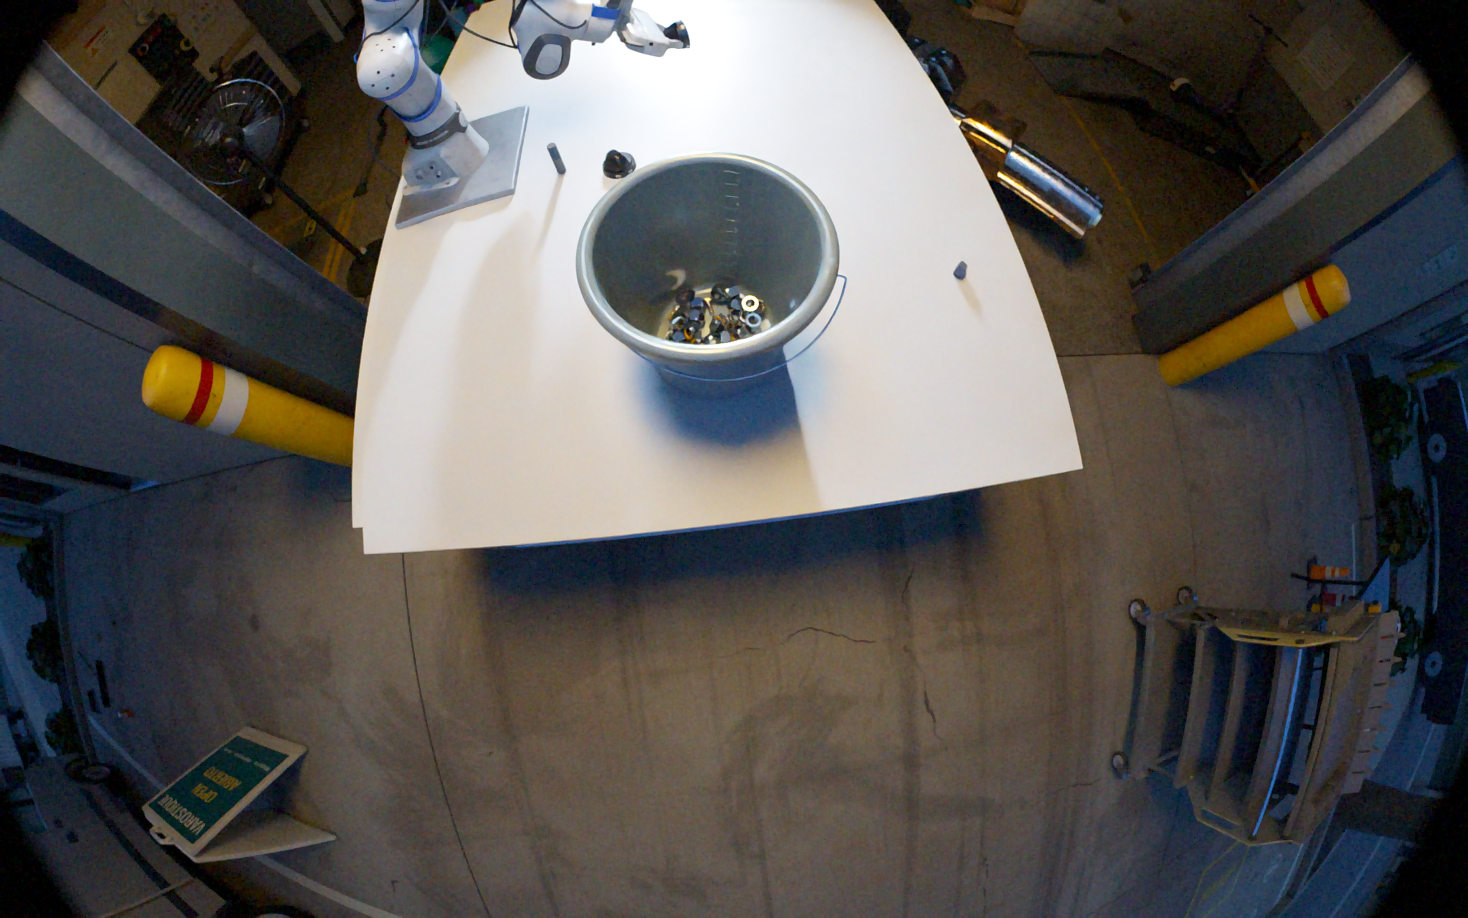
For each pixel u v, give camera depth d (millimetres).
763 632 1406
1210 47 1310
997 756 1294
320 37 2128
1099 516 1444
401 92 513
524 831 1267
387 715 1344
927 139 817
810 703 1360
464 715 1354
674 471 694
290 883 1094
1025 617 1388
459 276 768
